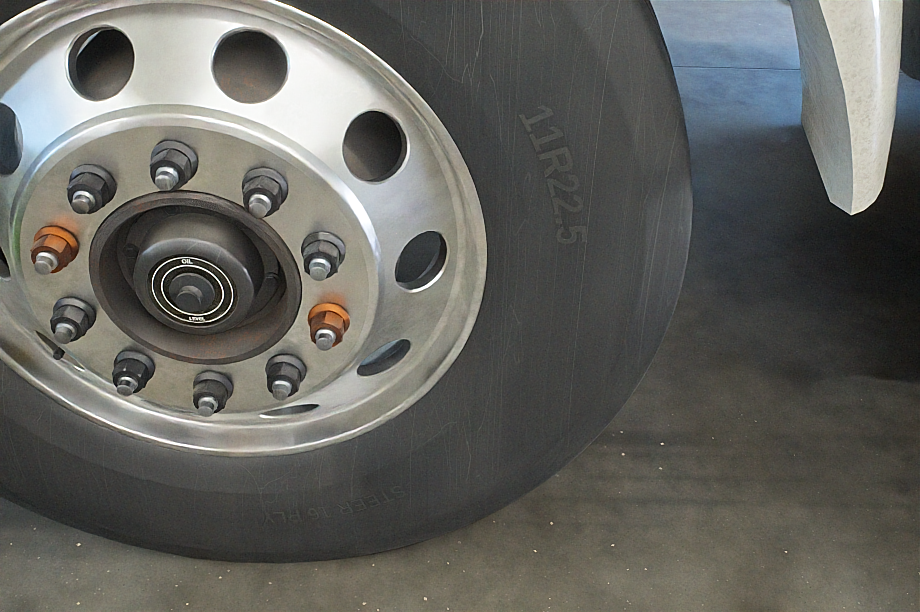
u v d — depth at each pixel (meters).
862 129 0.949
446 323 1.196
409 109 1.035
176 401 1.176
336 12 0.934
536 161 1.009
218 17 0.973
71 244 1.039
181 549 1.386
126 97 0.970
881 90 0.937
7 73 1.013
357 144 1.059
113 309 1.091
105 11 0.977
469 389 1.198
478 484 1.284
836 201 1.018
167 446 1.283
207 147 0.979
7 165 1.204
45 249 1.019
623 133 0.994
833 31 0.892
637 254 1.077
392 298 1.107
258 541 1.359
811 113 1.100
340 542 1.361
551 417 1.213
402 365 1.231
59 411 1.248
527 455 1.254
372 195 1.034
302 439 1.282
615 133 0.992
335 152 1.005
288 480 1.296
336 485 1.293
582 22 0.930
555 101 0.969
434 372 1.202
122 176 1.000
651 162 1.018
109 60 1.064
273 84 1.021
